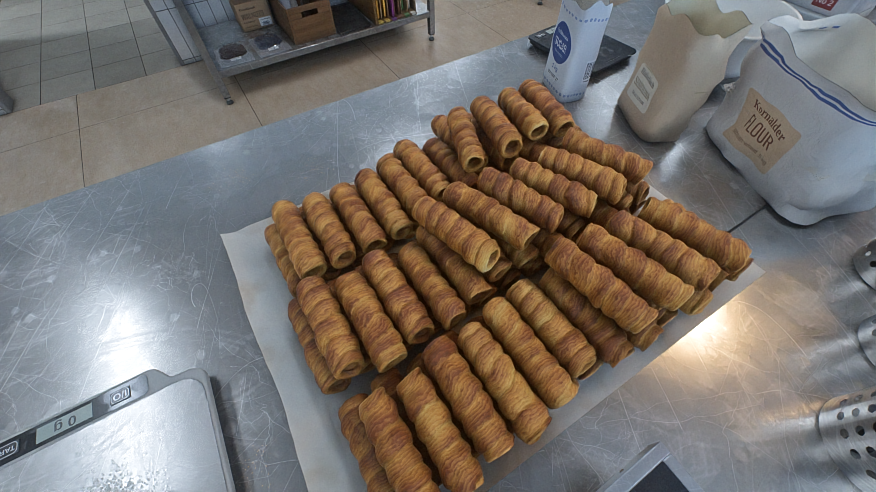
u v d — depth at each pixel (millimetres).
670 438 440
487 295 507
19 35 2834
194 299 554
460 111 611
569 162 536
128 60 2603
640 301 410
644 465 337
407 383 404
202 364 497
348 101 843
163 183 696
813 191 576
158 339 518
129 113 2242
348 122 798
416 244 523
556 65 801
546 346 448
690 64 613
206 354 505
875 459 383
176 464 405
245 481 419
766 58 605
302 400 464
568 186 511
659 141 746
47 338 521
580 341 425
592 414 456
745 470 421
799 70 560
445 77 896
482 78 892
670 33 635
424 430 377
